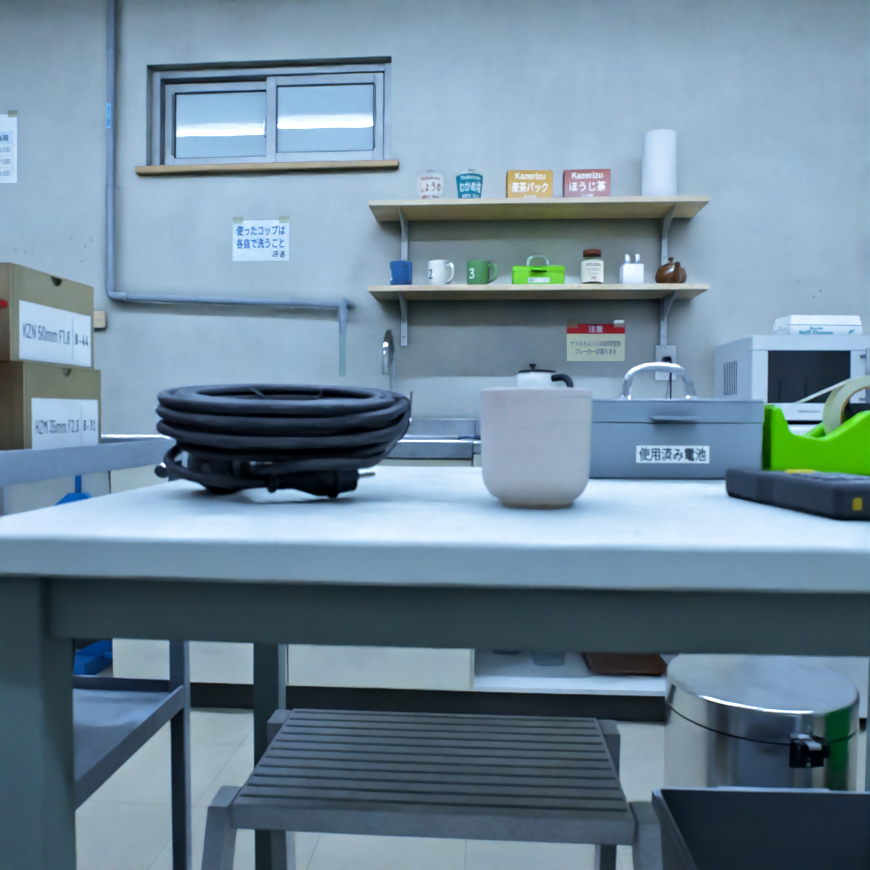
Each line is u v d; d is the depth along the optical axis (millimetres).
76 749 828
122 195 2611
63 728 462
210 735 1944
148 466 2070
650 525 460
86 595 444
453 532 430
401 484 733
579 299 2508
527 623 426
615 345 2502
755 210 2461
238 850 1424
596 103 2490
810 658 1964
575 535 420
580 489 543
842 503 476
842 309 2448
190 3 2579
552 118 2501
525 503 540
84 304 927
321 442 550
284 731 838
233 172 2582
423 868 1371
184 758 990
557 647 425
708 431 797
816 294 2453
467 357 2539
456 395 2544
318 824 673
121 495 619
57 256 2633
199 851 1419
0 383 798
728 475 629
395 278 2400
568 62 2493
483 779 729
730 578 388
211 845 668
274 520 476
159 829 1493
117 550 411
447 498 609
